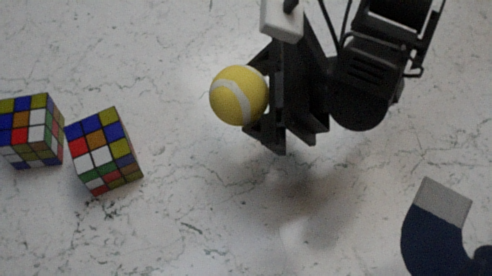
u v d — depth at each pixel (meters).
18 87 0.754
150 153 0.699
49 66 0.769
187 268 0.628
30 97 0.660
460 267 0.610
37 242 0.645
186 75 0.753
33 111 0.650
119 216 0.660
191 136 0.709
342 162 0.686
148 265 0.631
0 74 0.767
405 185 0.669
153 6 0.814
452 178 0.671
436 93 0.730
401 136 0.701
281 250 0.636
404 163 0.683
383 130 0.706
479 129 0.703
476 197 0.658
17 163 0.674
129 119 0.723
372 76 0.442
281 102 0.537
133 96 0.740
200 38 0.783
